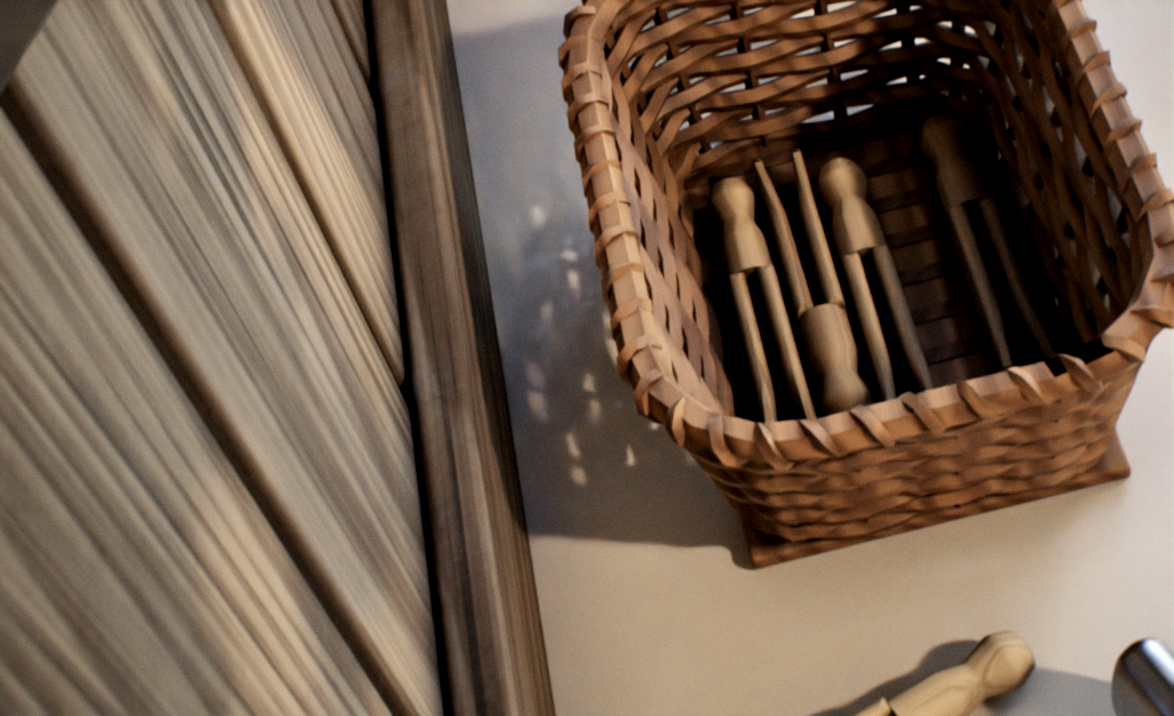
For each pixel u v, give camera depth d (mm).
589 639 576
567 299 655
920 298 616
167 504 315
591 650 574
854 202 625
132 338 318
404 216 596
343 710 395
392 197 602
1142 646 498
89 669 263
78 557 269
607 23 611
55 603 257
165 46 385
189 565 318
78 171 312
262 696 341
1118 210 545
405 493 518
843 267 612
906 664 550
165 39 386
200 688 308
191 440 337
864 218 619
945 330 607
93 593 272
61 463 272
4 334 263
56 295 287
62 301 289
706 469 542
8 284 269
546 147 698
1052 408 512
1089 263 567
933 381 597
